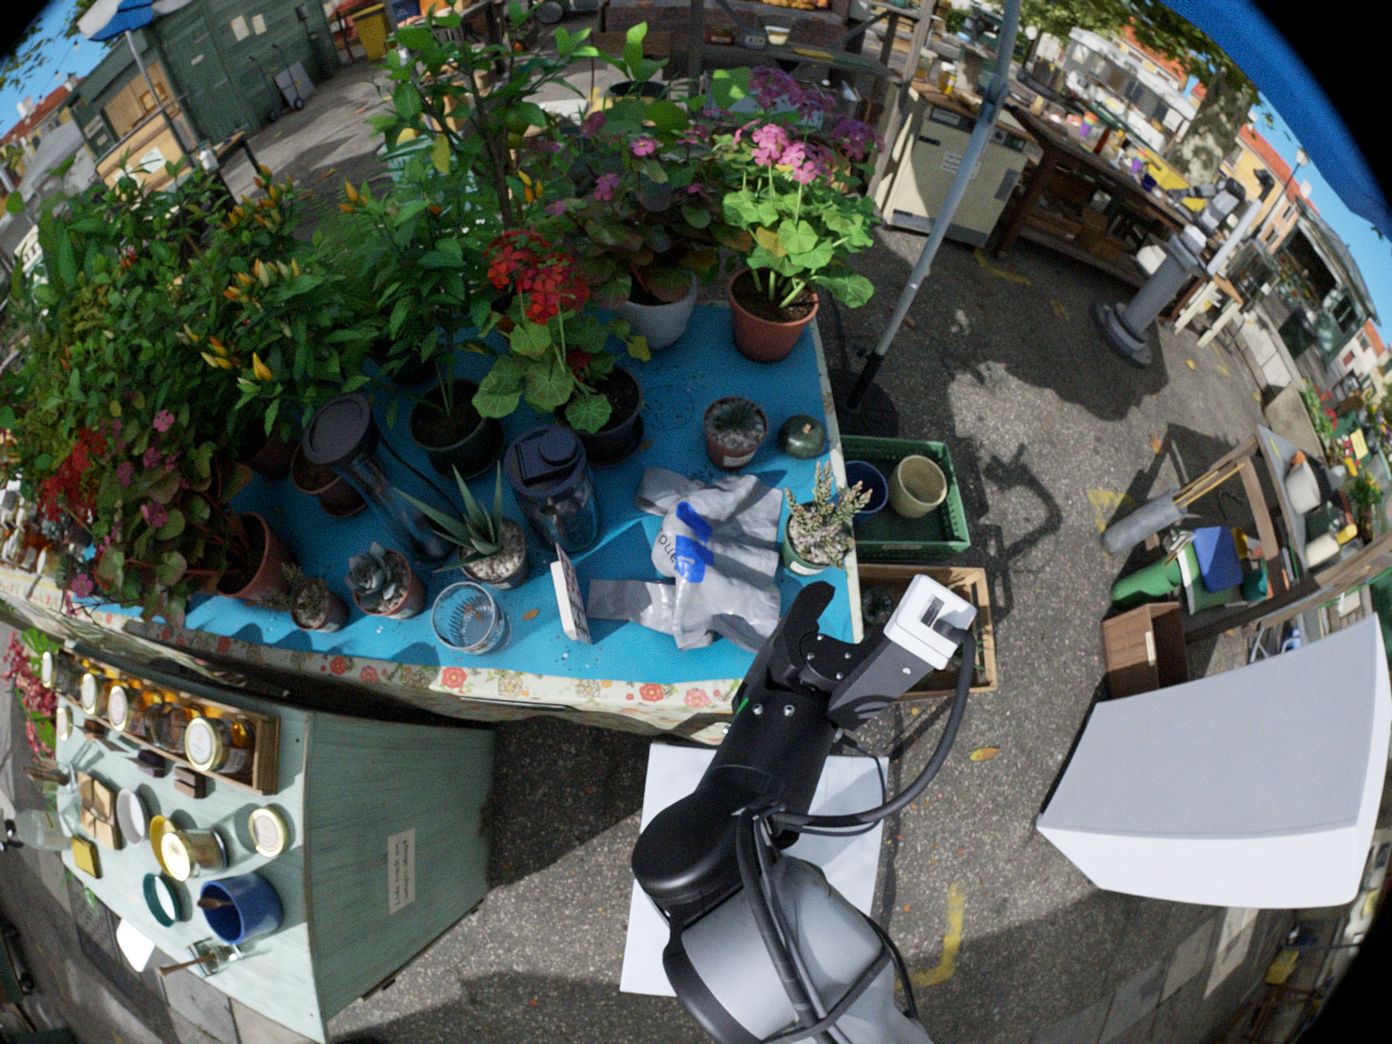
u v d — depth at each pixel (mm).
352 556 704
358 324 601
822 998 123
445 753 959
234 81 2560
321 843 504
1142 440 1685
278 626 663
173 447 424
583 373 654
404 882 704
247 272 467
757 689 312
